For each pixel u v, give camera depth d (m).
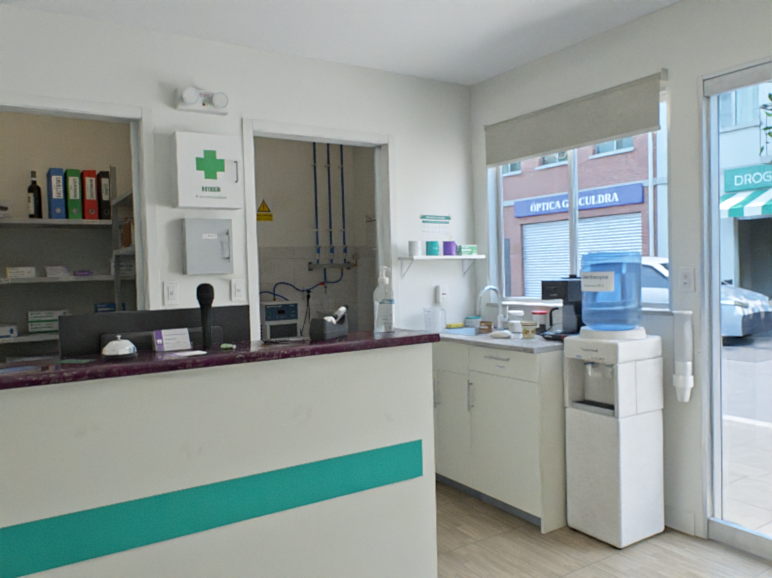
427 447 1.997
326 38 3.183
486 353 3.214
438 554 2.768
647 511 2.834
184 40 3.092
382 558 1.910
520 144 3.669
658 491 2.877
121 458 1.500
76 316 1.684
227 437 1.641
